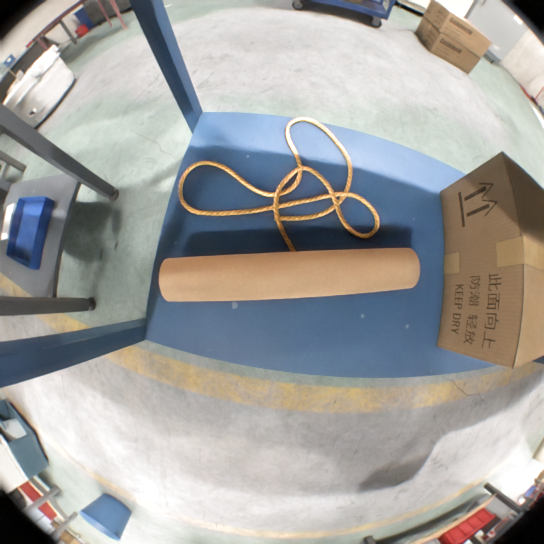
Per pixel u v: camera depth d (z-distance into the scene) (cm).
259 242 44.5
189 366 58.4
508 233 23.9
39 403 52.2
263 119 48.2
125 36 84.4
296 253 38.0
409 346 42.1
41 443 46.7
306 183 46.1
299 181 45.5
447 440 53.7
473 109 74.3
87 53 85.4
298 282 35.6
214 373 58.3
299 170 44.7
